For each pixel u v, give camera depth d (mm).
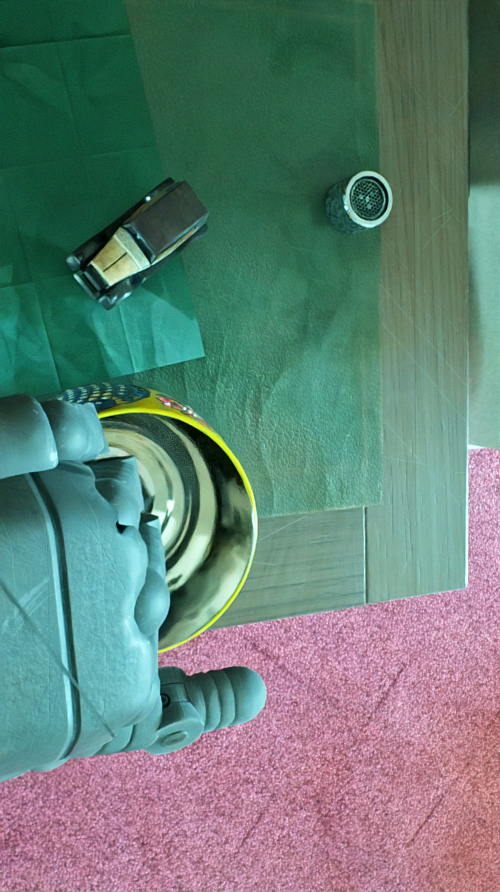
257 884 1205
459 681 1294
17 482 119
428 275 350
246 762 1173
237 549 254
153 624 132
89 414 146
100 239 284
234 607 336
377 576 359
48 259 292
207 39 303
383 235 340
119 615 125
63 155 289
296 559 344
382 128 334
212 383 320
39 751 121
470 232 923
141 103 297
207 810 1160
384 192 319
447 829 1322
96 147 293
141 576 129
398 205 341
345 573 353
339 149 327
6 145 282
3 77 279
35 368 295
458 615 1277
